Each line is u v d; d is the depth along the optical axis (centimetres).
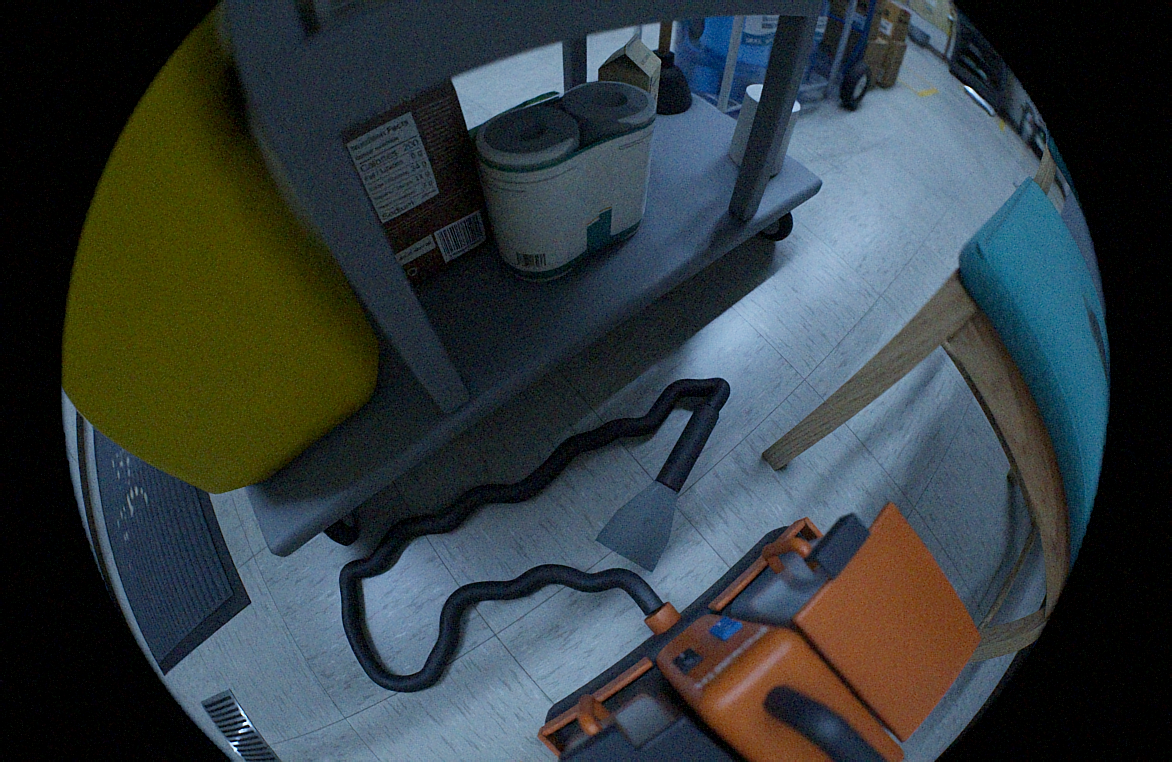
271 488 44.4
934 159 106.1
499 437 64.7
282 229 25.1
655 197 64.4
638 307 57.6
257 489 44.2
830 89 111.8
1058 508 17.0
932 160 105.5
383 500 60.1
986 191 103.2
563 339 53.3
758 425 65.3
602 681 43.4
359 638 48.8
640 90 45.5
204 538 53.8
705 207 63.6
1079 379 14.9
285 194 25.9
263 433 35.8
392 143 39.4
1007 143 143.1
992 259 20.2
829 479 61.2
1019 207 24.1
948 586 26.2
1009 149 138.1
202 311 22.7
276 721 40.6
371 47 15.5
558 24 20.8
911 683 22.5
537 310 55.1
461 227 53.9
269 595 51.8
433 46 17.7
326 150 18.6
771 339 72.0
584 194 47.3
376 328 54.2
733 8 26.1
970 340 25.5
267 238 23.9
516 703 47.7
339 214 22.3
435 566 56.2
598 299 55.8
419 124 39.7
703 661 29.5
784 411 66.3
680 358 70.4
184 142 13.6
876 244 83.5
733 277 77.8
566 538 58.3
